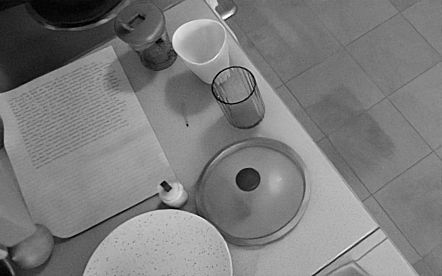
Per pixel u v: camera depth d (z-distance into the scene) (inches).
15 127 37.70
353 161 75.26
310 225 35.28
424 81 80.59
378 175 74.47
